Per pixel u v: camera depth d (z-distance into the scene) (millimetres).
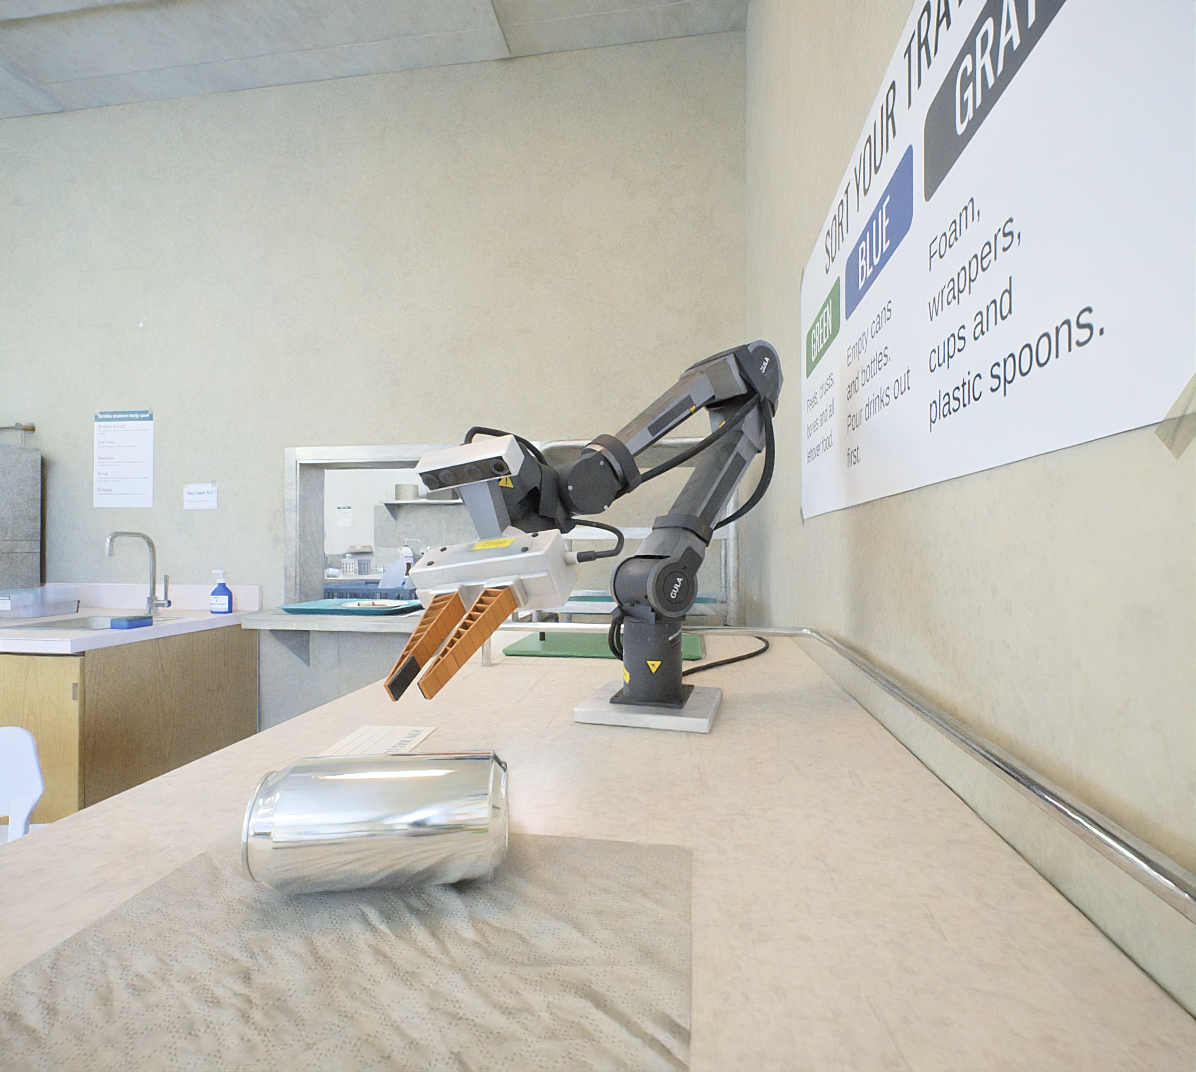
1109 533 284
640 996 243
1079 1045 220
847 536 759
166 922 290
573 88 2254
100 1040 221
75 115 2566
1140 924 264
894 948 273
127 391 2525
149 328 2511
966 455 426
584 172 2247
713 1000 241
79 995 243
